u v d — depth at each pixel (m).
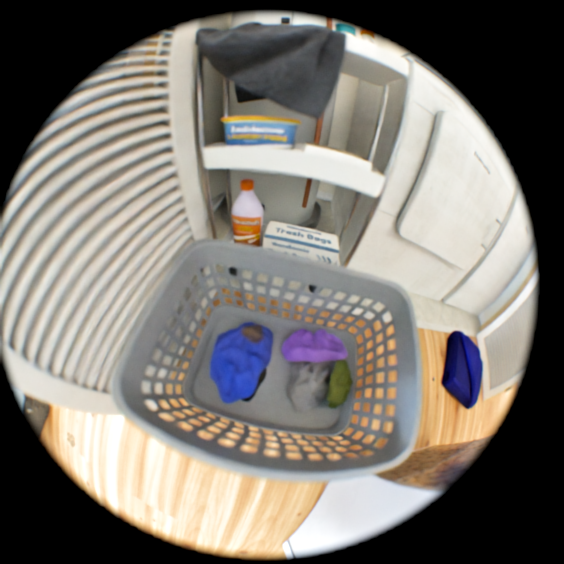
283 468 0.130
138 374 0.212
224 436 0.211
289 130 0.252
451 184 0.201
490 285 0.332
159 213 0.250
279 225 0.539
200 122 0.230
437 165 0.192
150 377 0.246
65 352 0.098
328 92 0.141
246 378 0.320
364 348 0.400
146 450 0.240
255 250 0.341
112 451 0.184
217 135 0.652
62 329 0.103
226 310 0.523
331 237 0.521
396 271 0.562
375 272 0.602
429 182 0.242
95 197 0.114
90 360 0.145
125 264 0.211
